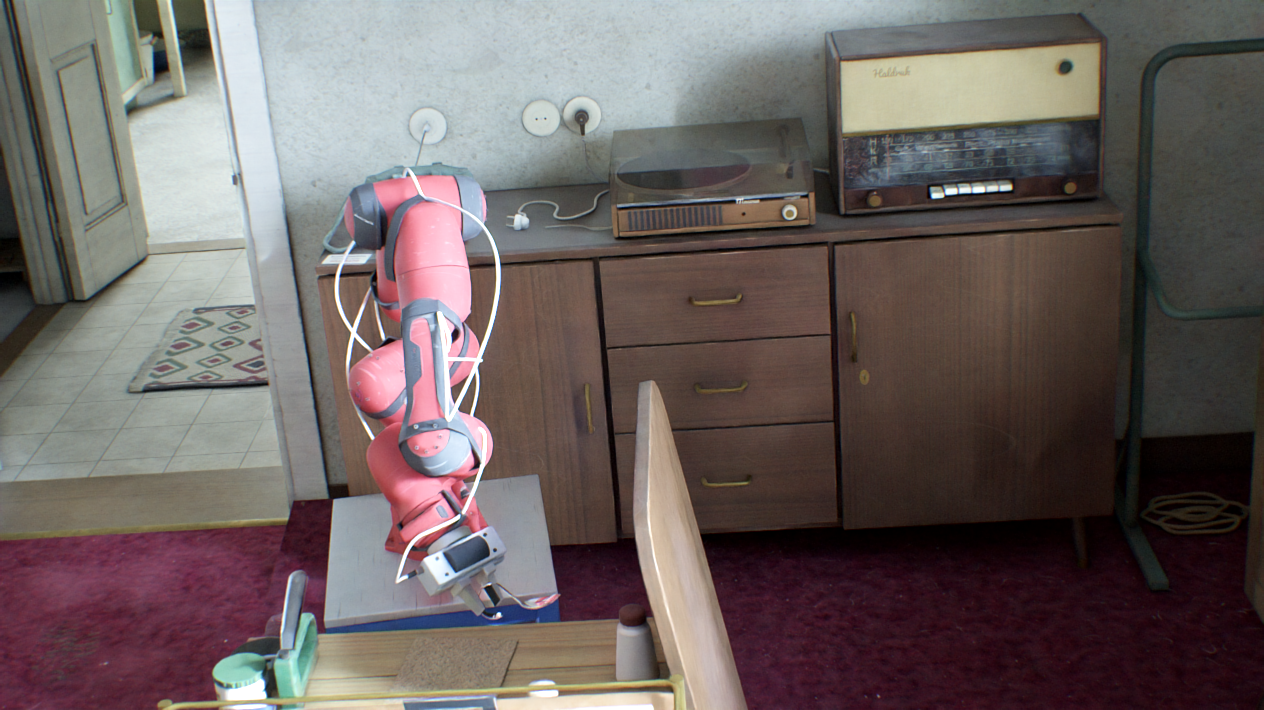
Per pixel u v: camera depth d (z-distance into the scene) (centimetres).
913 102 339.7
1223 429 404.2
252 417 482.2
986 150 343.8
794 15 371.7
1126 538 379.3
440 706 197.4
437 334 251.6
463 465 251.2
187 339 540.8
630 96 379.8
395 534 303.7
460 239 262.6
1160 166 381.1
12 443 479.4
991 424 354.1
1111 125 378.1
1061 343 346.9
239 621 380.4
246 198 390.9
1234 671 332.2
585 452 360.1
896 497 361.2
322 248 396.0
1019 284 342.5
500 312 349.0
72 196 572.6
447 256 259.0
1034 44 333.7
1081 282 341.8
